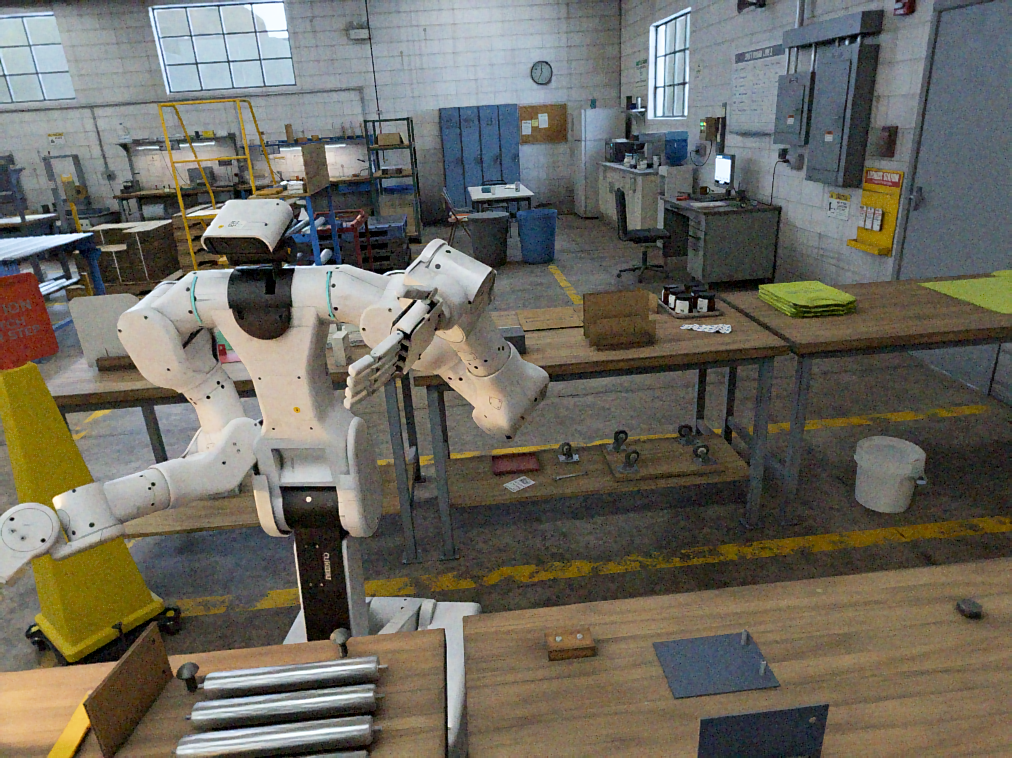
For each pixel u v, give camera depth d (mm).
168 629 2348
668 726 869
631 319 2555
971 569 1117
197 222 7309
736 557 2571
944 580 1096
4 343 1918
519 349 2499
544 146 11130
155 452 3093
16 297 1920
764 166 6226
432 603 1832
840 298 2758
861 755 813
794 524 2742
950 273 4009
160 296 1192
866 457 2755
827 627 1015
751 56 6255
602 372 2448
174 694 992
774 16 5800
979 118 3688
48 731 941
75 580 2090
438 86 10658
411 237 9667
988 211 3683
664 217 7150
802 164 5556
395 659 1033
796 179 5676
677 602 1086
